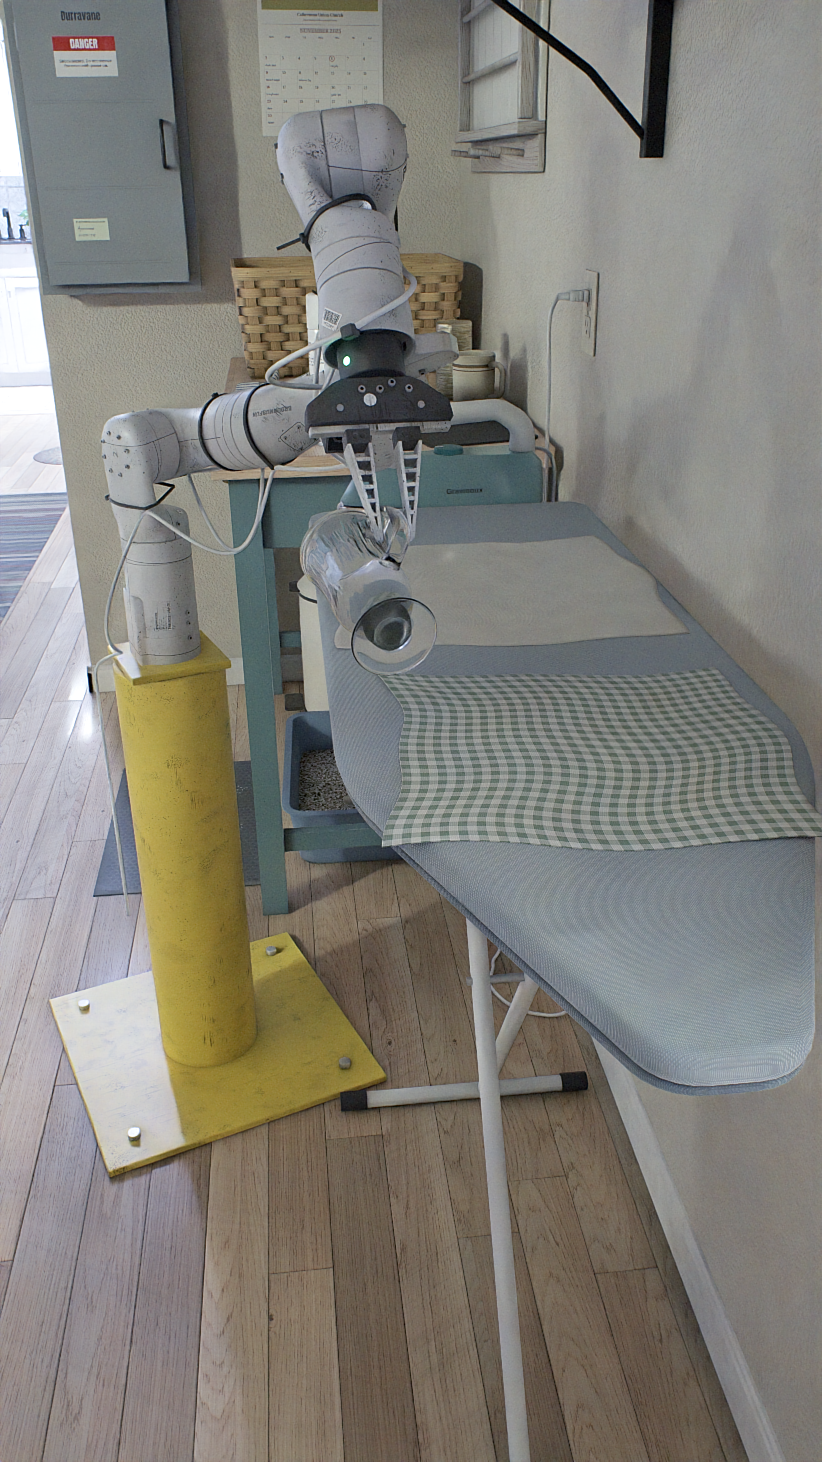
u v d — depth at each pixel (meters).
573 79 1.754
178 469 1.544
